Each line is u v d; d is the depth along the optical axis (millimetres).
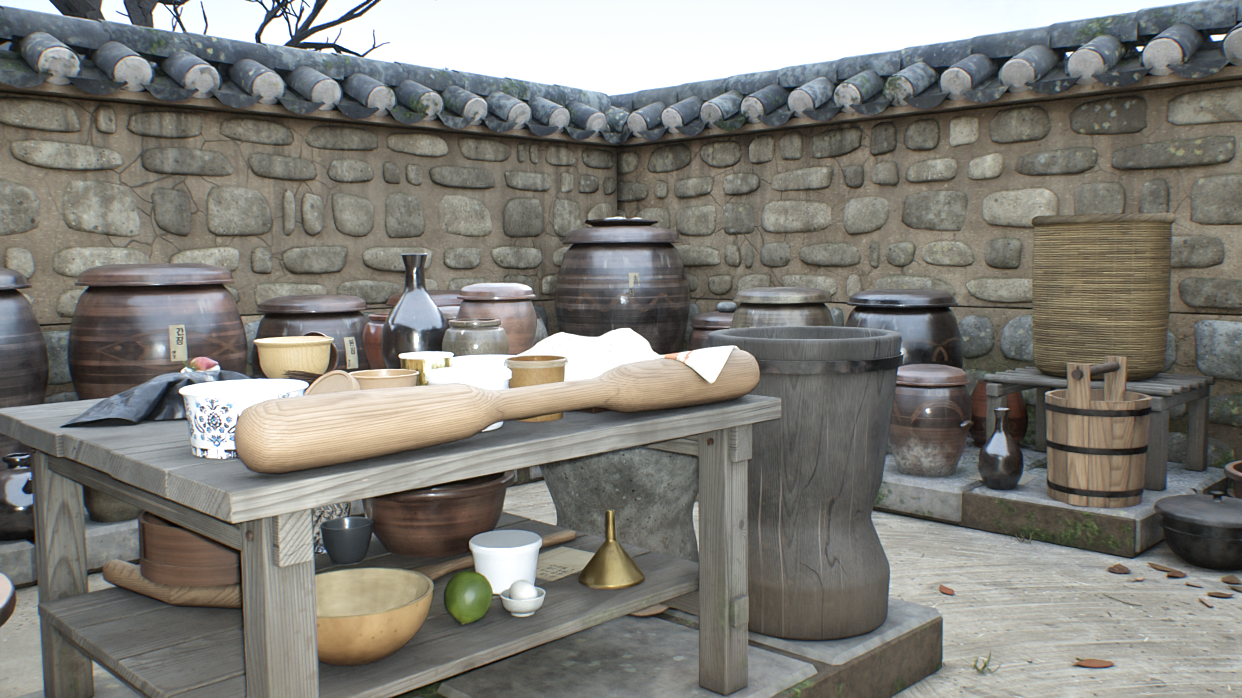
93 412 1519
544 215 5048
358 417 1173
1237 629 2318
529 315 2045
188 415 1259
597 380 1470
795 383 1893
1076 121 3759
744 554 1718
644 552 1900
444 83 4658
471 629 1516
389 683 1329
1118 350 3244
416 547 1869
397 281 4489
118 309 3178
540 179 5002
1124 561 2831
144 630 1525
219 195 3909
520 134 4815
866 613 1967
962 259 4099
